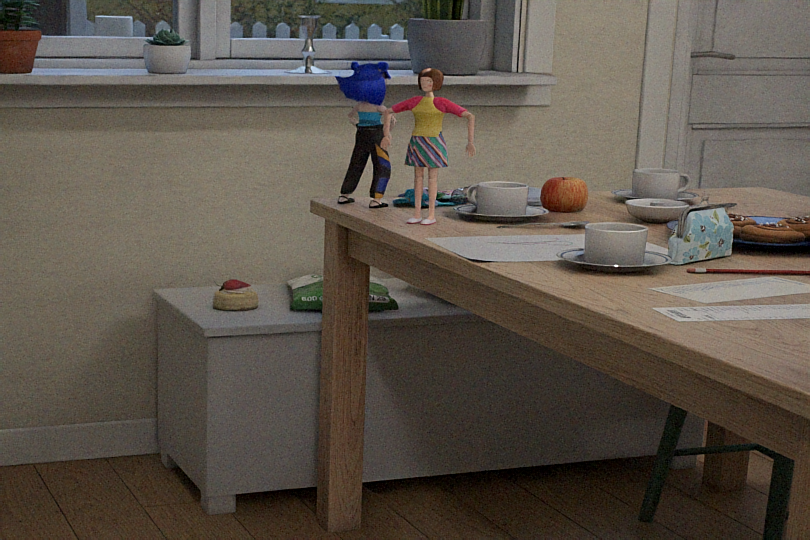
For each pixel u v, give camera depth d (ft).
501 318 6.819
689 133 11.810
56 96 9.544
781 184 12.240
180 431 9.618
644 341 5.462
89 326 10.042
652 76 10.950
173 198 10.009
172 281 10.156
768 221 7.847
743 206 8.753
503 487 9.875
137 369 10.234
